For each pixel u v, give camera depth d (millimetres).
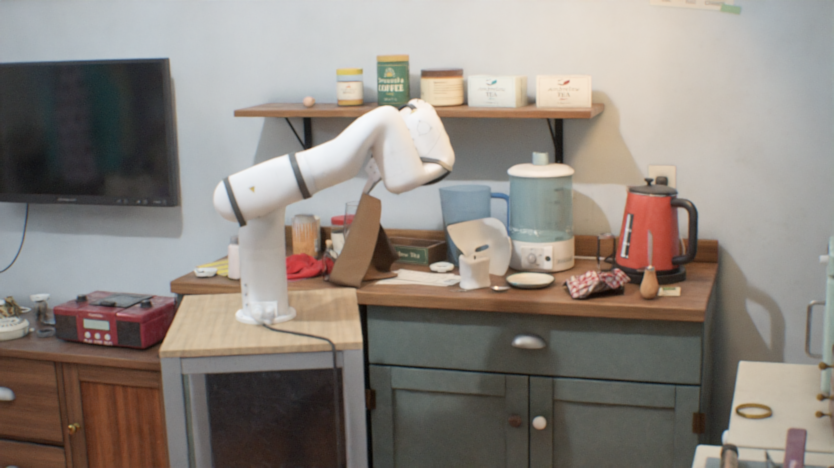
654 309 2557
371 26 3143
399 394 2821
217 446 2976
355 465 2287
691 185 2976
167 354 2207
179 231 3440
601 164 3034
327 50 3193
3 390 3208
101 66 3278
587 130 3027
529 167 2893
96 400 3143
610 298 2635
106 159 3332
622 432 2674
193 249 3438
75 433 3179
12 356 3176
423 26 3101
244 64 3274
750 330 3003
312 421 2879
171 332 2326
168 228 3449
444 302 2699
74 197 3391
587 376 2664
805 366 2416
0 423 3251
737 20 2861
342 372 2827
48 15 3432
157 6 3318
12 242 3630
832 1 2784
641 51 2946
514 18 3025
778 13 2828
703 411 2701
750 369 2410
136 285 3522
